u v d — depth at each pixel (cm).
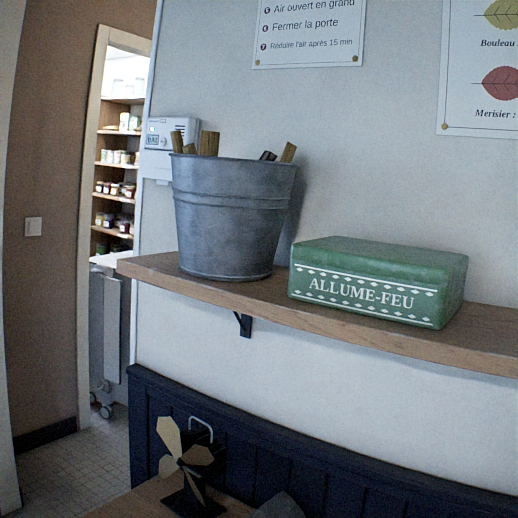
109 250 426.0
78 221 215.1
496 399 60.4
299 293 58.1
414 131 68.4
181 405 86.0
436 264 51.6
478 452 61.0
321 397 74.2
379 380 69.4
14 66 146.6
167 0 95.3
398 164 69.5
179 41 92.7
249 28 84.0
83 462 189.7
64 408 208.7
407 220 68.5
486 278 62.4
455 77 65.4
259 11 82.9
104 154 403.9
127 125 398.0
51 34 193.0
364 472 66.1
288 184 67.7
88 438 210.5
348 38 74.0
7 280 183.0
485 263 62.6
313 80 77.1
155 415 90.6
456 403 63.3
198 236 63.7
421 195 67.6
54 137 200.6
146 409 91.5
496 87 62.5
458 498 58.6
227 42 86.4
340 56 74.6
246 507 75.7
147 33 242.8
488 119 62.9
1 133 145.1
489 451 60.2
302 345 76.4
